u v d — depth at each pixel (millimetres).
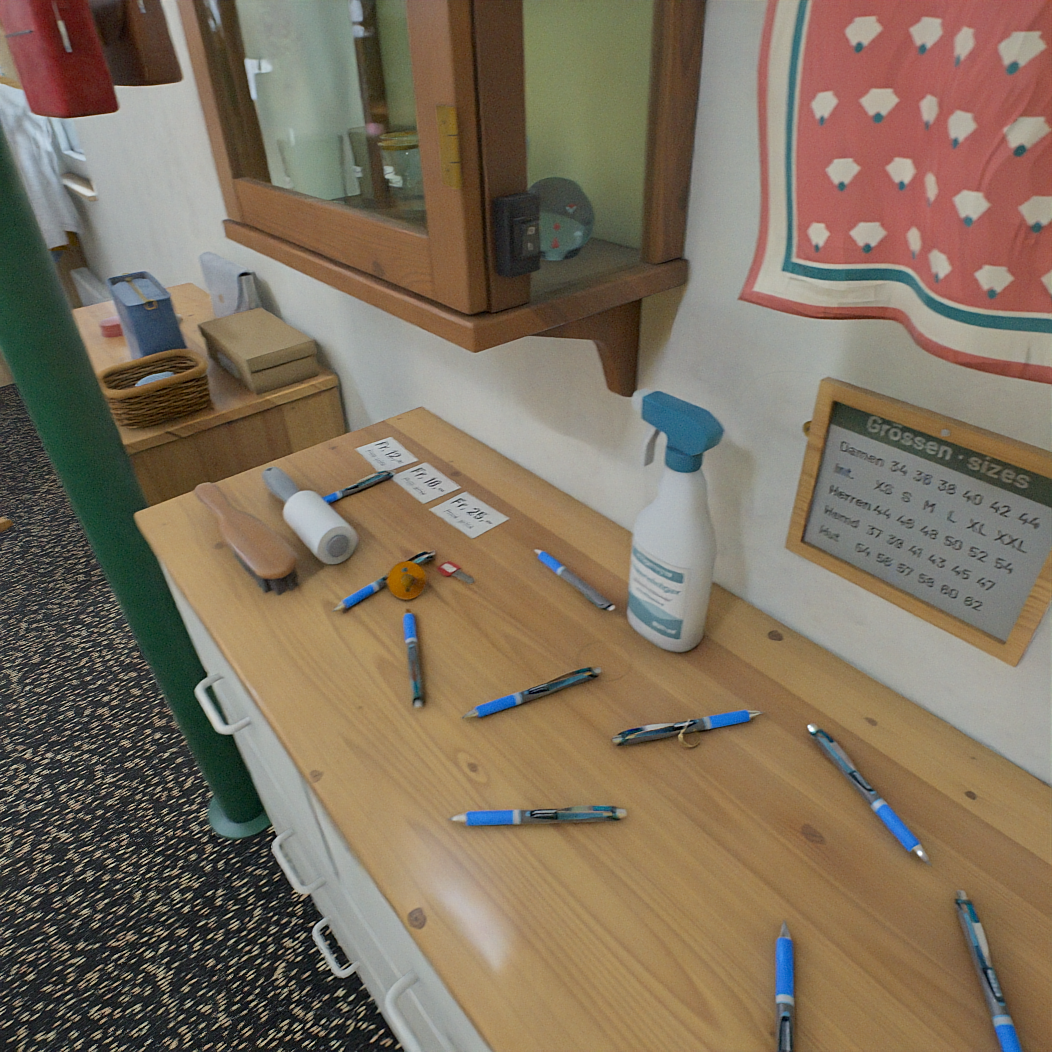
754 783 592
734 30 542
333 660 722
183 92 1498
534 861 543
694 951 485
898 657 657
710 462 746
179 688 1289
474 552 861
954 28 283
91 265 3263
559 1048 440
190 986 1281
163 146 1746
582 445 905
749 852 543
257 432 1363
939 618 593
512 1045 442
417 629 756
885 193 336
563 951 488
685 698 669
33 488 2746
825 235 357
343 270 667
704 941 490
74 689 1887
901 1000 453
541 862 542
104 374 1262
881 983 463
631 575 714
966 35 273
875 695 663
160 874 1461
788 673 689
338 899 910
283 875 1456
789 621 747
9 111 2520
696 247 653
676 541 642
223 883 1443
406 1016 856
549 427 945
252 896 1420
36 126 2592
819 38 325
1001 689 587
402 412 1274
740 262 623
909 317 348
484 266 528
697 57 567
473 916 510
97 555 1117
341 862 708
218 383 1393
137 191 2107
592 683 688
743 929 496
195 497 981
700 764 609
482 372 1018
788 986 454
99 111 1038
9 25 1033
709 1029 446
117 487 1058
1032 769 592
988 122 275
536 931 500
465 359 1040
